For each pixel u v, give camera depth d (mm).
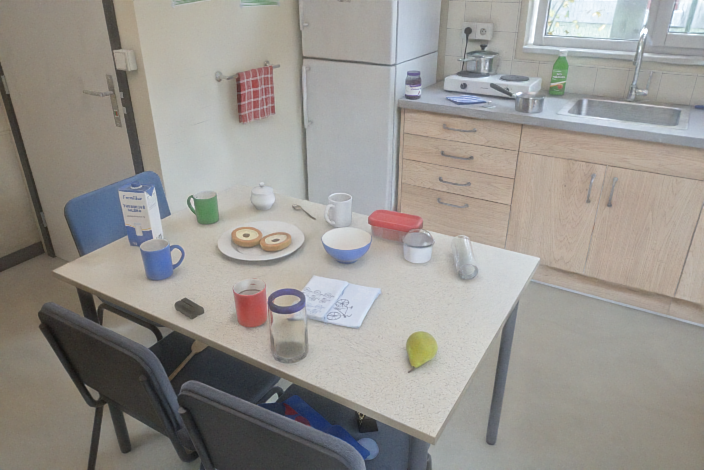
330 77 2920
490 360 2347
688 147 2248
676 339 2474
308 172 3259
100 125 2457
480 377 2252
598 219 2553
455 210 2930
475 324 1332
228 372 1606
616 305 2719
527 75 3015
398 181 3047
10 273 3016
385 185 3007
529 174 2641
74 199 1917
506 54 3030
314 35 2871
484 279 1520
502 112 2556
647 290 2628
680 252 2422
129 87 2253
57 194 2891
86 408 2102
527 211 2720
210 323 1339
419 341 1172
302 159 3257
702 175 2261
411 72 2753
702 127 2316
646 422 2030
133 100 2272
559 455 1896
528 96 2628
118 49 2179
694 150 2241
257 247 1681
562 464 1862
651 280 2536
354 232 1664
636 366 2310
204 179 2590
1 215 2967
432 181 2934
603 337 2488
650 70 2703
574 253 2678
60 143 2685
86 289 1503
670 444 1937
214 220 1845
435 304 1410
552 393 2167
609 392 2171
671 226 2400
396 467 1303
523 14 2912
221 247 1644
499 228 2836
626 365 2316
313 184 3275
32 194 3007
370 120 2895
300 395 1520
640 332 2521
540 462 1869
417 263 1602
